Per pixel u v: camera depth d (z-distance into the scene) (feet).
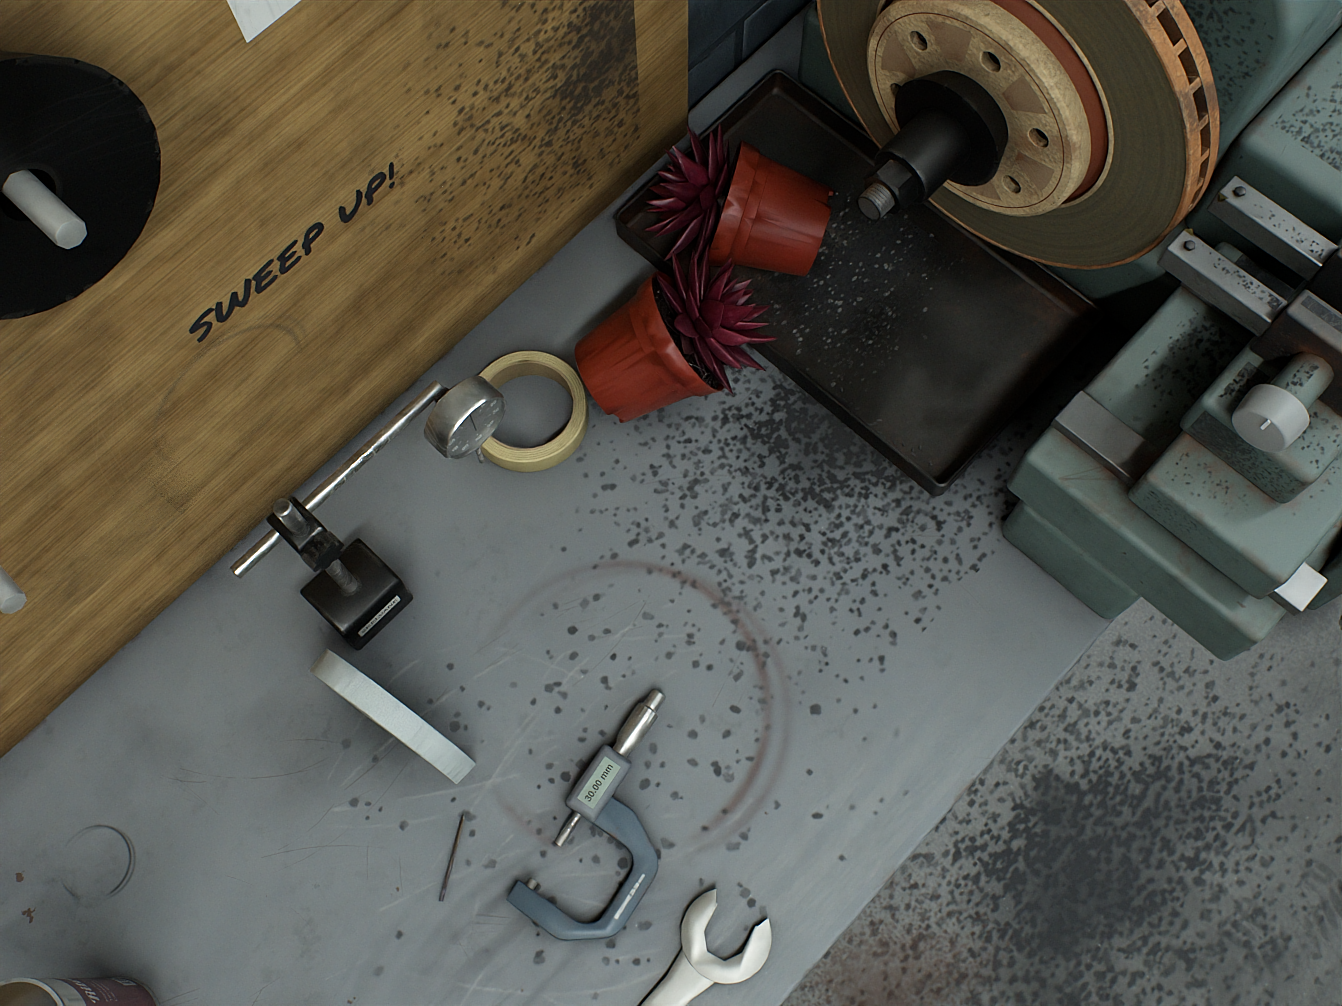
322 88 2.510
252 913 3.148
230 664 3.360
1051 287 3.628
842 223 3.750
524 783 3.238
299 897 3.158
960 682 3.297
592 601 3.394
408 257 3.155
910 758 3.236
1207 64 2.472
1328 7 2.714
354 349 3.253
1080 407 2.989
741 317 3.261
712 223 3.458
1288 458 2.630
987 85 2.708
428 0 2.573
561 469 3.522
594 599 3.393
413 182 2.957
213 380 2.884
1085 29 2.506
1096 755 5.808
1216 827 5.684
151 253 2.457
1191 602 2.921
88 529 2.905
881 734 3.258
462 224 3.243
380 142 2.764
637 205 3.736
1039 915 5.578
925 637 3.339
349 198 2.814
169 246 2.482
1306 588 2.831
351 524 3.483
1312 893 5.586
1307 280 2.707
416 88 2.733
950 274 3.684
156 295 2.548
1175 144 2.552
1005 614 3.355
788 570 3.407
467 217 3.233
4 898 3.174
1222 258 2.661
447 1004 3.067
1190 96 2.470
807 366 3.598
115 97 1.943
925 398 3.556
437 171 3.001
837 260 3.706
